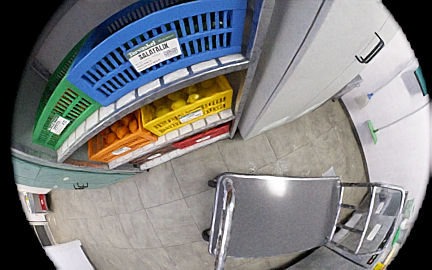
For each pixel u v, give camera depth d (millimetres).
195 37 210
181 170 1101
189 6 136
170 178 1083
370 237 319
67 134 232
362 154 1076
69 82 129
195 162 1119
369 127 831
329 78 397
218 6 152
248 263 862
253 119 689
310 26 148
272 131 1185
